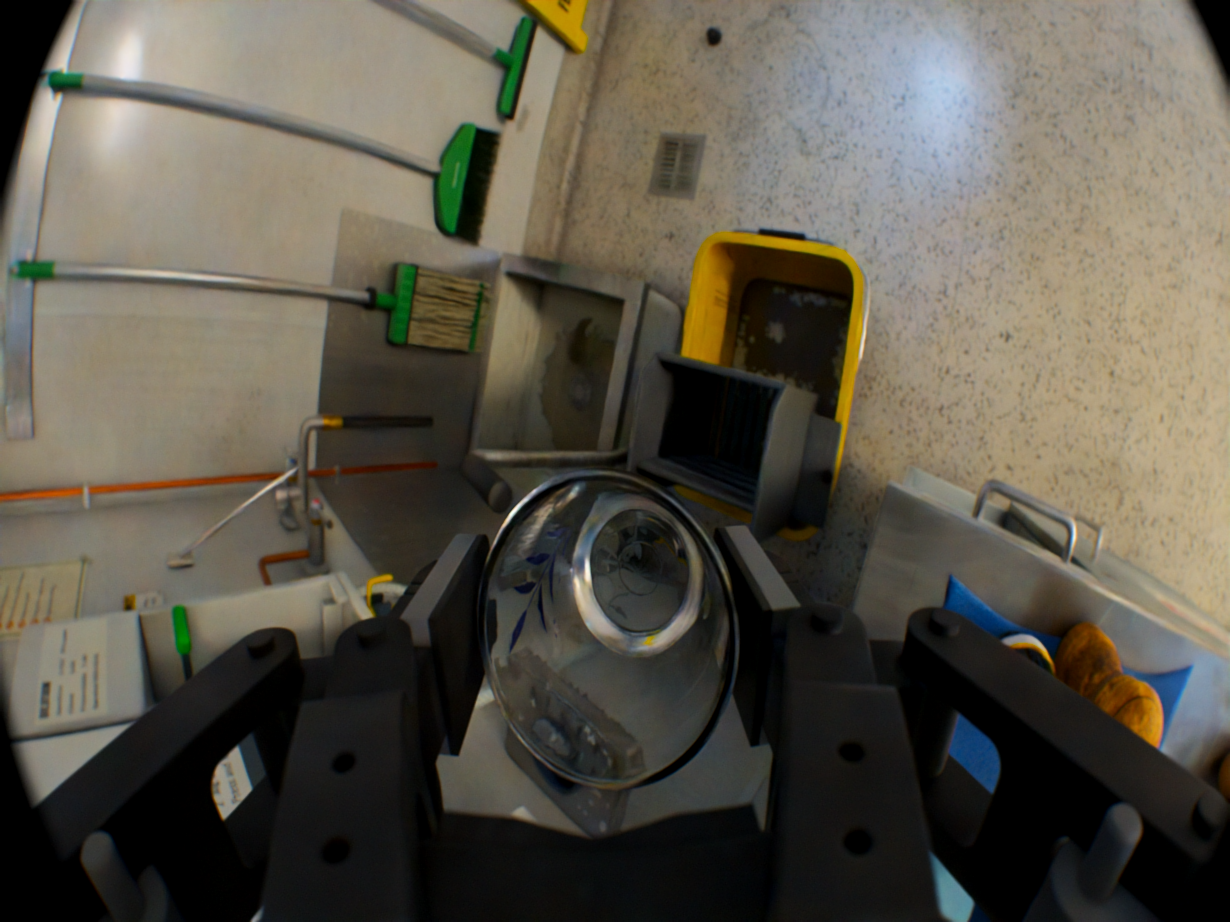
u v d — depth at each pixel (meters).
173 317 0.740
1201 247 0.526
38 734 0.151
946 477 1.007
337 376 1.160
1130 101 0.604
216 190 0.750
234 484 0.961
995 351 0.923
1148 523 0.678
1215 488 0.540
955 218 0.957
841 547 1.167
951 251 0.971
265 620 0.517
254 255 0.881
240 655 0.052
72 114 0.369
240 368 0.920
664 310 1.318
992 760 0.262
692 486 0.761
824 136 1.138
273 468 1.055
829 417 1.035
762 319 1.118
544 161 1.551
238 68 0.692
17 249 0.326
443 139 1.226
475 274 1.460
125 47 0.430
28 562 0.363
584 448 1.568
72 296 0.493
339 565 0.898
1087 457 0.787
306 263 1.005
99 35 0.358
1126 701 0.137
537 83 1.425
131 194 0.568
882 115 1.039
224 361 0.879
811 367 1.055
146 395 0.713
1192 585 0.580
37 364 0.435
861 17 1.035
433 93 1.148
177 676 0.404
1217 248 0.489
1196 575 0.573
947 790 0.056
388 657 0.058
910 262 1.035
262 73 0.747
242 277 0.829
